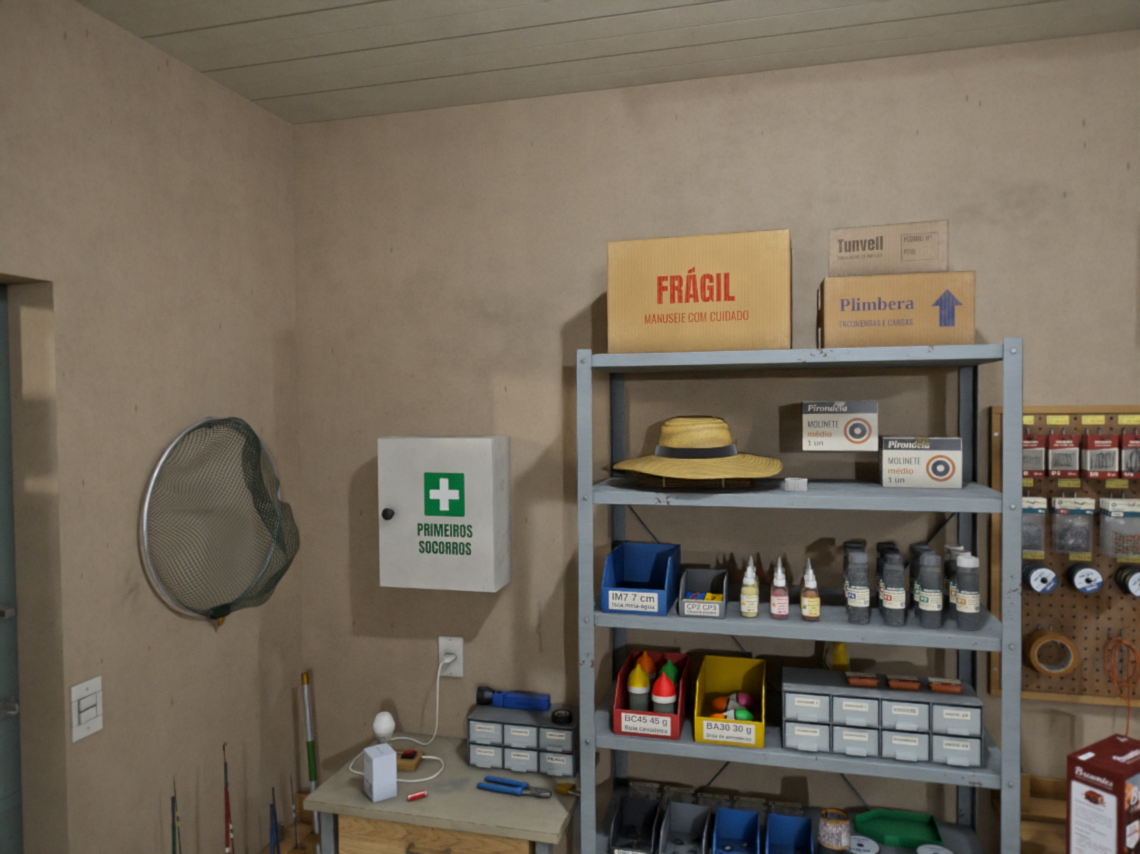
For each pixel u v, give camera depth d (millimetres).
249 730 2231
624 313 1828
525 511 2279
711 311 1772
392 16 1764
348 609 2434
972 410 1960
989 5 1742
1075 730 1935
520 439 2277
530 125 2243
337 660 2449
